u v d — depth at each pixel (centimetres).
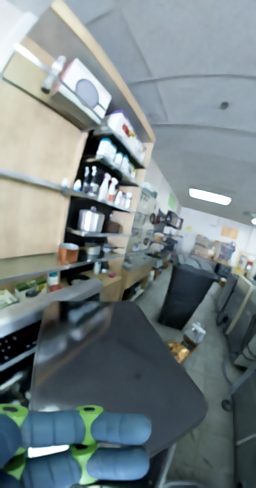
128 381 20.2
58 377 16.9
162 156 212.6
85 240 147.2
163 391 19.3
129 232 168.2
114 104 87.1
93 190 103.3
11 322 28.4
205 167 203.5
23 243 82.7
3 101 34.9
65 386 15.9
